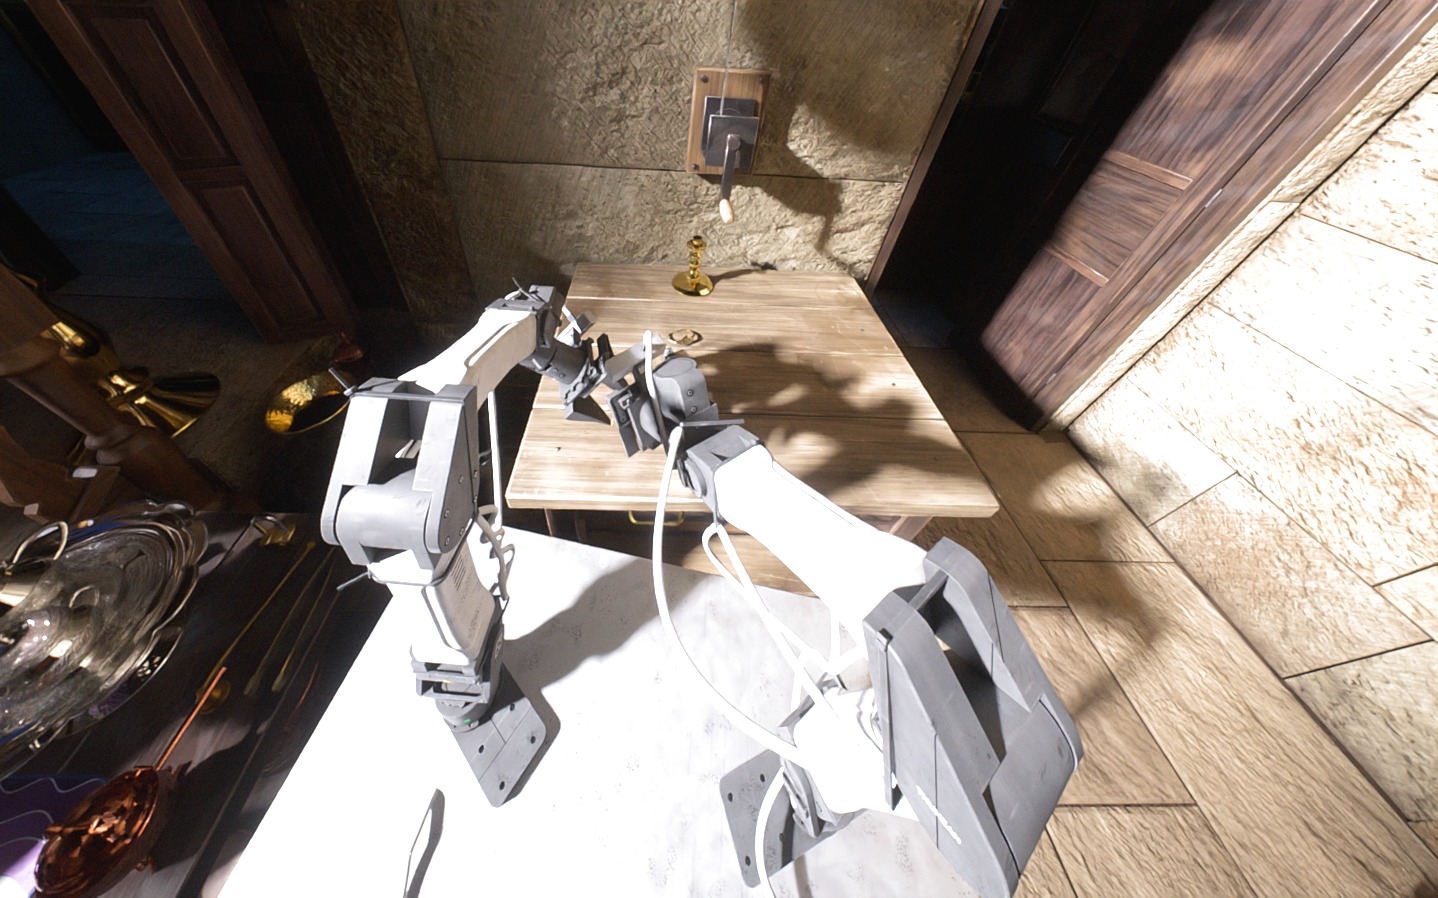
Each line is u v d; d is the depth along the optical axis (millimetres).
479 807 426
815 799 371
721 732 479
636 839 416
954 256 2401
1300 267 1165
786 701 503
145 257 1717
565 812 427
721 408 830
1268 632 1193
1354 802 988
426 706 482
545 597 573
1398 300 1012
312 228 1250
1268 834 942
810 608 580
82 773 560
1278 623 1175
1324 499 1106
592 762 455
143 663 641
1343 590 1070
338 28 900
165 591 612
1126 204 1437
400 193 1130
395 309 1524
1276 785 1003
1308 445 1137
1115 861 900
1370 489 1038
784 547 331
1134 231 1410
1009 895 190
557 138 1047
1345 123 1033
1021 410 1885
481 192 1126
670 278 1186
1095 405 1722
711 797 440
